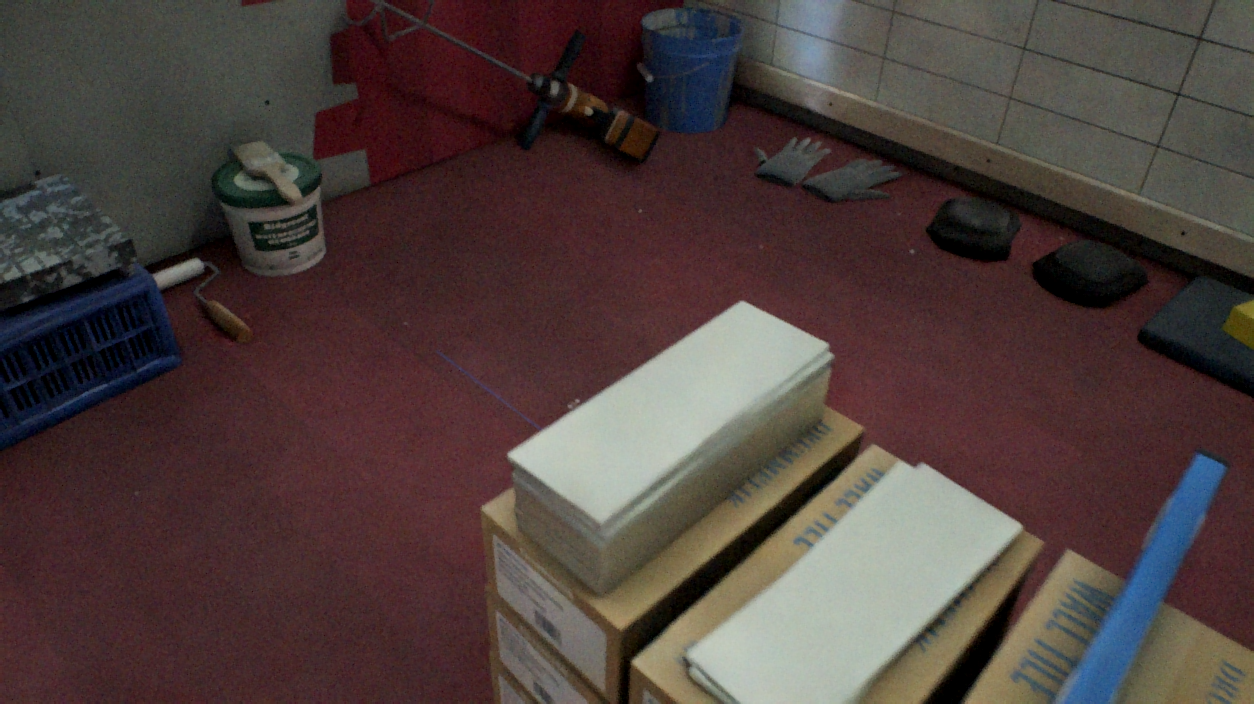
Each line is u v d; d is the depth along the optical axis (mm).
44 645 1001
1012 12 1761
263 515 1171
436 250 1714
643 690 654
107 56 1426
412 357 1449
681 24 2238
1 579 1071
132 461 1240
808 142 2126
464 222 1803
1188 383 1461
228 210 1548
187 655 1000
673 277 1665
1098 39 1668
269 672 988
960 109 1925
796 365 791
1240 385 1441
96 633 1018
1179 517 699
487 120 2056
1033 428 1359
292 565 1108
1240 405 1420
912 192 1977
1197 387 1454
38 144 1410
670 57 2074
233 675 983
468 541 1149
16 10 1306
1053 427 1363
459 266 1671
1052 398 1419
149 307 1331
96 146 1476
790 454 828
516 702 893
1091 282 1627
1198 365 1480
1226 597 1111
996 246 1735
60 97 1403
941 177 2043
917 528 738
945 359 1492
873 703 627
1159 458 1314
